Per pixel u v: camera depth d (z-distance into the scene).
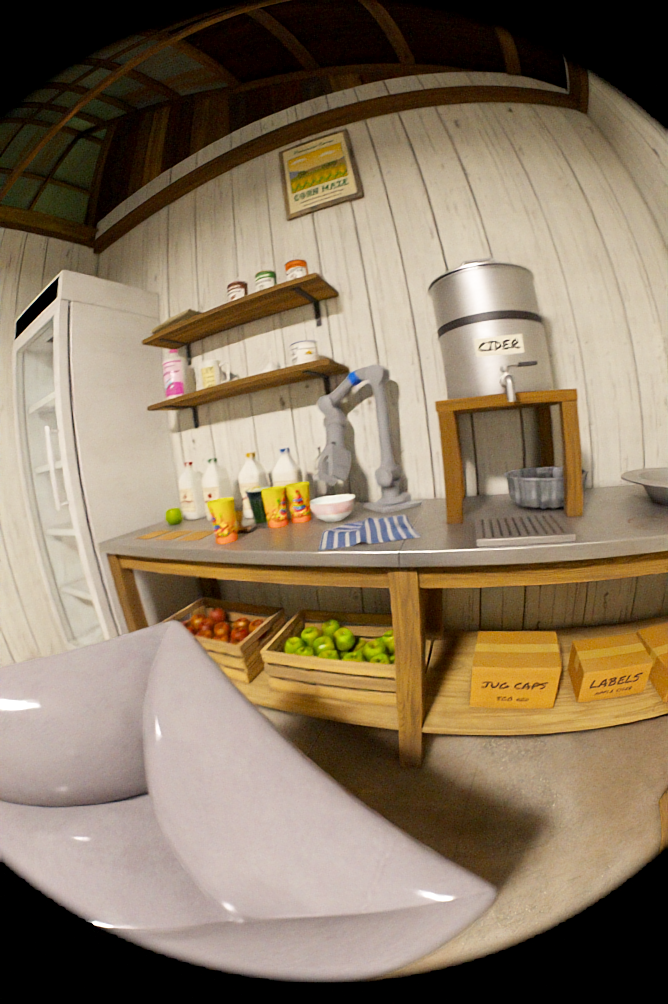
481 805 0.691
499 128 0.888
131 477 1.520
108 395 1.403
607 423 1.031
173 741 0.358
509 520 0.829
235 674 1.196
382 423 1.218
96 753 0.399
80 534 1.249
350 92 1.062
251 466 1.369
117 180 1.764
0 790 0.277
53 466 1.178
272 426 1.530
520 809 0.629
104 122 1.774
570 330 1.023
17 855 0.140
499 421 1.185
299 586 1.617
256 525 1.249
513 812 0.628
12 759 0.313
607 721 0.658
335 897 0.148
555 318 1.036
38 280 1.454
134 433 1.544
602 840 0.375
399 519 1.069
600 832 0.409
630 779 0.533
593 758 0.696
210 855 0.217
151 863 0.271
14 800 0.291
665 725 0.646
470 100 0.864
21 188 2.071
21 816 0.262
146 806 0.407
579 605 1.159
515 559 0.689
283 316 1.426
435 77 0.881
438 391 1.251
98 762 0.394
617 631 1.032
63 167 2.289
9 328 1.338
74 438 1.254
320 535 1.012
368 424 1.373
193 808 0.266
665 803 0.324
